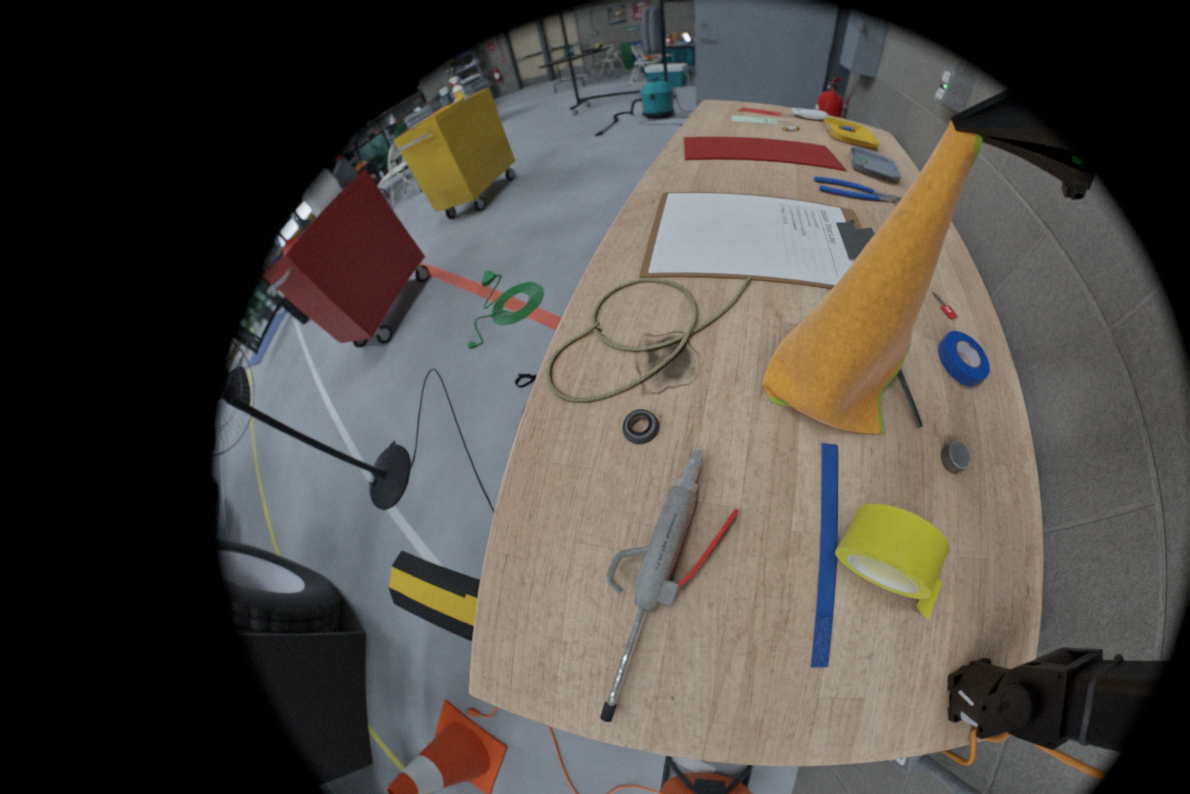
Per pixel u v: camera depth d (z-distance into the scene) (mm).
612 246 385
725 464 301
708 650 258
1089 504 231
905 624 262
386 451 1199
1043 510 309
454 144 1131
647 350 334
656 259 370
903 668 250
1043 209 233
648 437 302
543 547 280
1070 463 267
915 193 129
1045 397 312
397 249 1180
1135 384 160
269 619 457
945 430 314
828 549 280
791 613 267
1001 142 73
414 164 1127
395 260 1203
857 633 261
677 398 319
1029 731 128
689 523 287
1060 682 118
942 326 356
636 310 350
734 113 582
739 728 239
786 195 430
